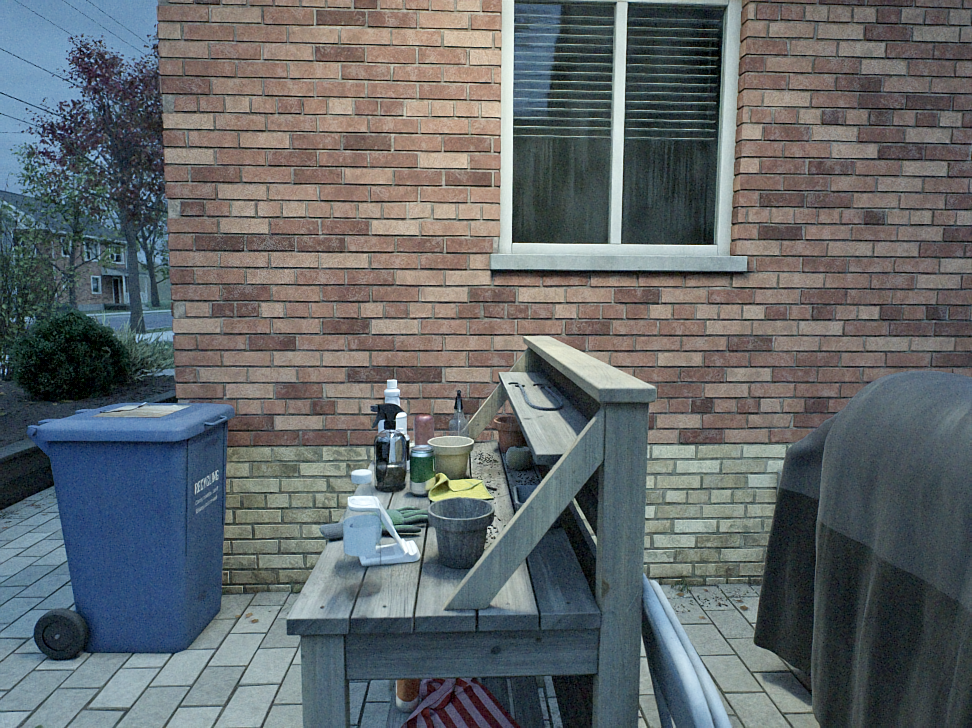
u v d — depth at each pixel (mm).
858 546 1802
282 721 2130
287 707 2203
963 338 3088
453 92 2843
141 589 2476
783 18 2878
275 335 2931
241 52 2781
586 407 1376
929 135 2970
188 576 2523
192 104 2794
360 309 2937
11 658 2484
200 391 2936
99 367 6870
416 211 2893
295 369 2947
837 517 1875
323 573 1175
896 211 3003
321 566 1205
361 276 2913
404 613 1030
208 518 2674
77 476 2400
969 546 1424
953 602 1466
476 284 2944
